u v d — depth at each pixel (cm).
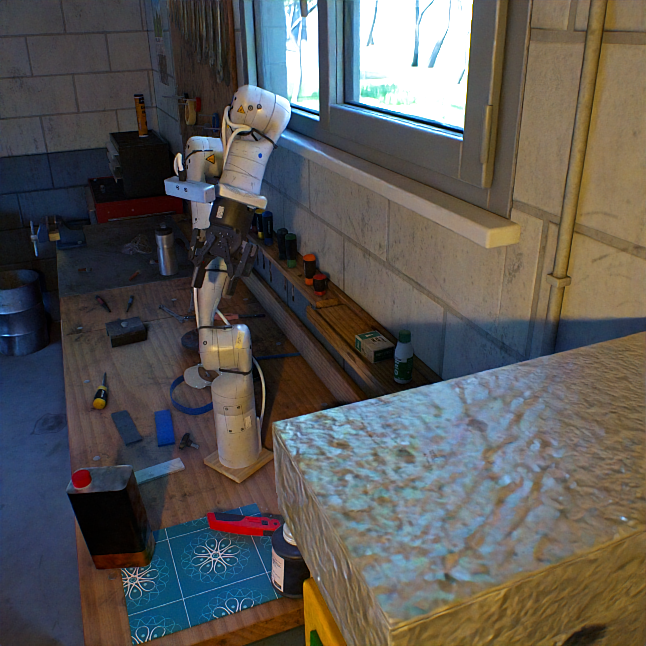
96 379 179.3
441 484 41.4
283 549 106.1
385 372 121.1
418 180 112.7
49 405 331.7
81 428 157.5
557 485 41.1
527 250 88.4
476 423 47.6
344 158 133.4
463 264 104.3
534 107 81.8
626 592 39.8
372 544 36.8
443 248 109.2
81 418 161.5
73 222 406.0
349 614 38.2
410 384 117.0
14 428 312.9
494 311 98.5
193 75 265.6
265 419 160.0
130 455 147.3
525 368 55.0
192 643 101.8
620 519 38.1
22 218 393.2
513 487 41.0
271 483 137.7
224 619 106.0
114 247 285.2
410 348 114.2
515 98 84.7
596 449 44.4
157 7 328.5
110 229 310.6
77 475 108.5
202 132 257.8
